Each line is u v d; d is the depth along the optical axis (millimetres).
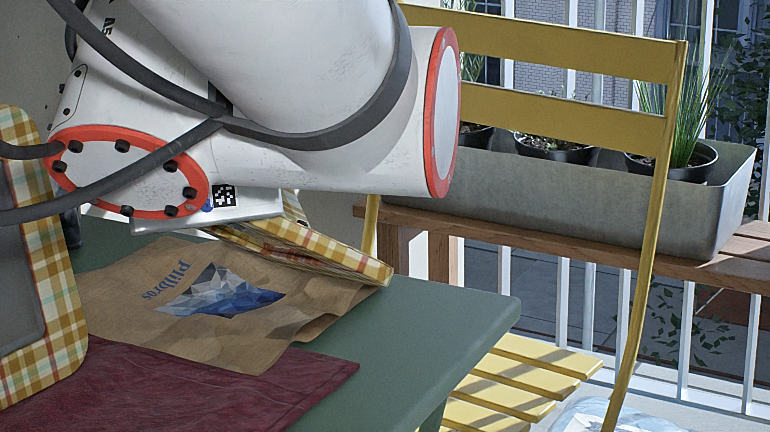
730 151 2076
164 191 663
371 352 1106
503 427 1491
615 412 1588
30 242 1031
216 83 515
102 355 1088
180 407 1021
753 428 2352
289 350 1102
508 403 1538
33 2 1539
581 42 1600
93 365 1066
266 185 657
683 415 2397
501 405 1535
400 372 1074
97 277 1203
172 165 634
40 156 602
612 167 2174
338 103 538
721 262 1964
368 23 514
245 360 1082
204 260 1231
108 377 1056
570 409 2279
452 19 1692
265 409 1016
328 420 1009
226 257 1235
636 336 1593
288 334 1103
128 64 487
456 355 1098
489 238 2094
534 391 1573
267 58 474
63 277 1055
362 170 624
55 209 522
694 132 1992
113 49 473
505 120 1669
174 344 1104
